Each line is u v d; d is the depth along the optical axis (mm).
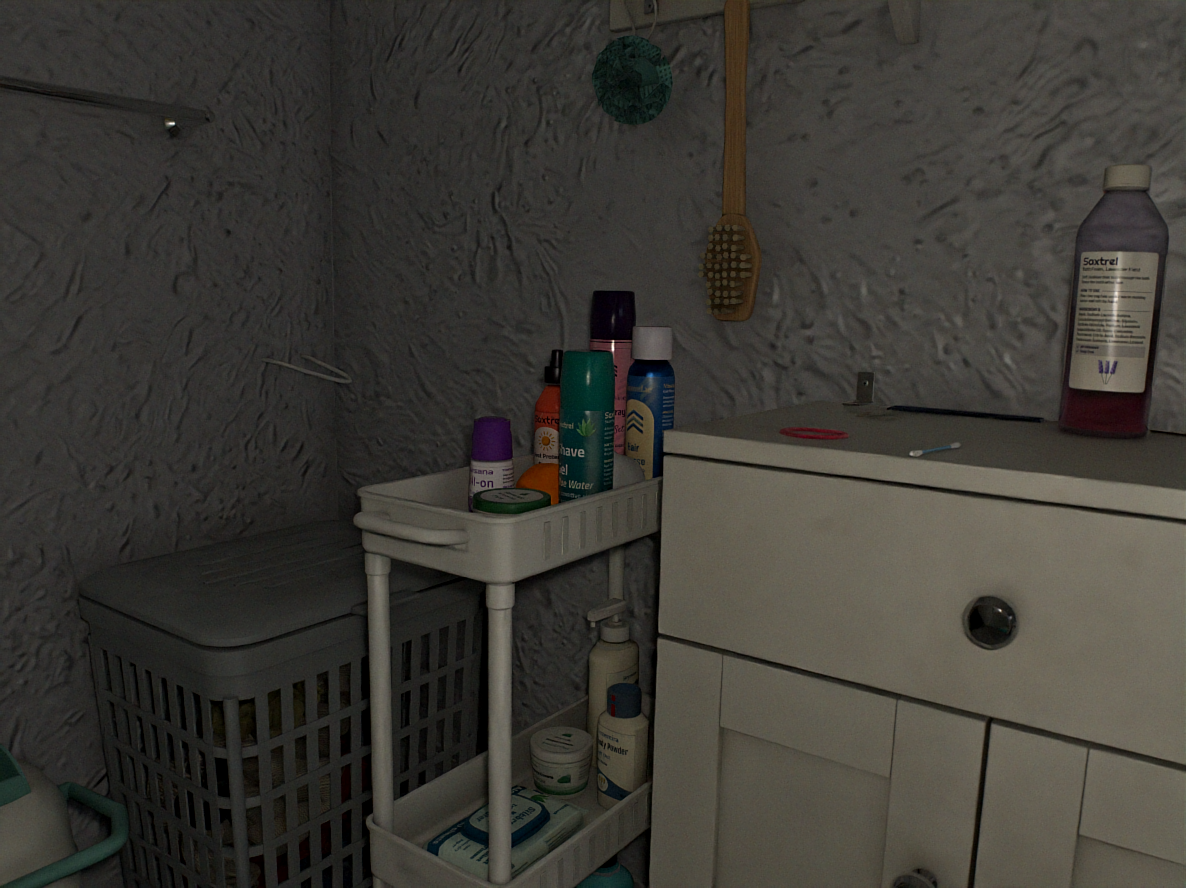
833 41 950
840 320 980
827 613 674
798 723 698
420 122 1299
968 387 912
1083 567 570
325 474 1473
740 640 719
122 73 1147
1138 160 804
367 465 1445
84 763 1201
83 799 902
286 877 1135
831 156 965
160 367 1232
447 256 1297
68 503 1152
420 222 1321
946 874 643
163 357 1234
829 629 675
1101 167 822
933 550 624
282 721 1017
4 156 1049
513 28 1186
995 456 642
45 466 1125
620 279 1135
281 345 1382
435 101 1278
